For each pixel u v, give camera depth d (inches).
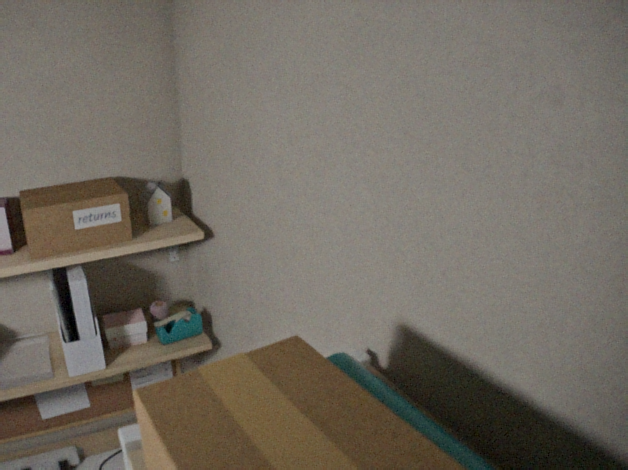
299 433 13.00
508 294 15.72
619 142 11.61
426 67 18.10
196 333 46.27
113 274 48.88
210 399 14.69
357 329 24.73
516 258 15.30
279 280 32.60
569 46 12.60
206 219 44.99
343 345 26.16
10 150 42.35
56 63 42.65
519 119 14.61
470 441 17.76
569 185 13.22
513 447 15.70
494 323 16.39
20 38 40.87
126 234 40.60
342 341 26.21
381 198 21.73
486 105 15.76
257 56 31.06
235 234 38.84
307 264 28.80
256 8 30.23
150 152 48.12
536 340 14.71
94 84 44.50
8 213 39.08
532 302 14.80
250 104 33.01
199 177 45.15
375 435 12.66
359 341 24.67
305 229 28.48
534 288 14.70
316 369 15.95
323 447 12.38
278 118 29.67
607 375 12.30
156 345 44.83
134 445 18.04
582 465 13.02
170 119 48.35
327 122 24.91
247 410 14.10
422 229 19.50
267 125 31.14
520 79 14.35
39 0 40.90
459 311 17.99
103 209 39.27
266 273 34.39
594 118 12.22
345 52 22.66
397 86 19.77
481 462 13.52
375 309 23.10
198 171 45.18
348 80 22.78
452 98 17.14
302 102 26.87
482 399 17.10
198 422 13.65
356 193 23.44
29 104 42.32
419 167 19.24
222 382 15.51
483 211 16.46
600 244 12.41
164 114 47.98
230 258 40.64
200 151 43.88
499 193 15.72
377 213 22.13
